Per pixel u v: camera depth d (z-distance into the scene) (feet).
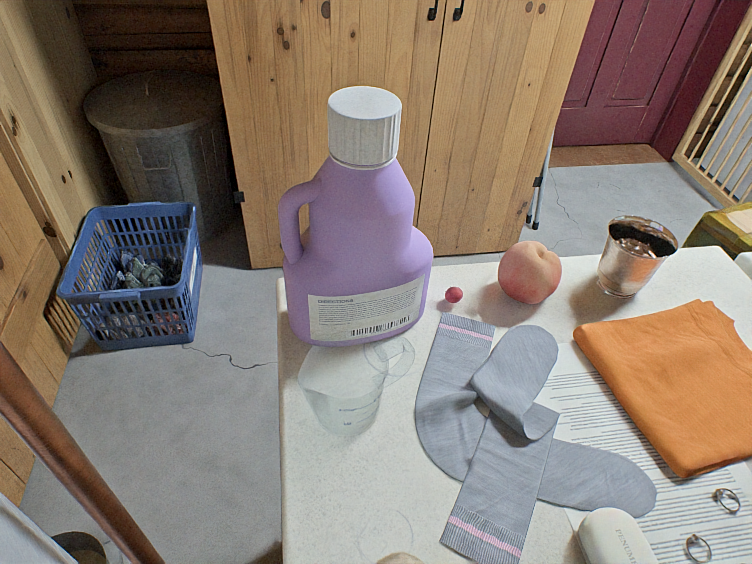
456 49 4.992
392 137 1.500
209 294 6.275
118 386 5.285
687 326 2.144
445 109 5.422
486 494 1.616
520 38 5.014
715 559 1.516
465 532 1.533
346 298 1.813
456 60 5.069
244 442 4.909
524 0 4.769
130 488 4.545
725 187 8.597
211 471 4.690
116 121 5.552
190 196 6.367
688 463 1.671
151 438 4.893
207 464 4.735
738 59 7.934
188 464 4.727
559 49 5.154
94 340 5.452
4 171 4.519
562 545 1.527
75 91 5.923
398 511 1.575
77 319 5.746
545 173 6.805
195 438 4.914
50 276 5.082
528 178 6.240
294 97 5.076
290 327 2.081
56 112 5.398
